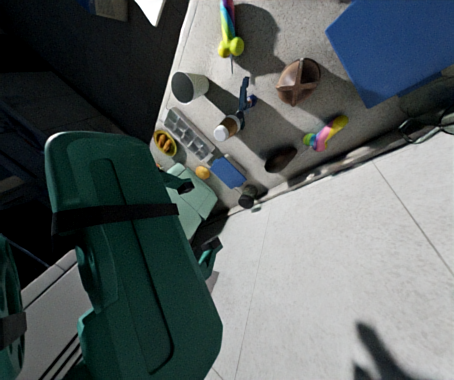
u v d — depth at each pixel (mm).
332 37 247
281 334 234
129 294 84
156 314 87
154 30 1139
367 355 160
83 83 1894
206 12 341
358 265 220
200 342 93
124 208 93
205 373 88
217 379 260
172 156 736
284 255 334
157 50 1224
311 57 312
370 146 342
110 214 85
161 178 139
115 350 68
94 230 78
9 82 1548
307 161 454
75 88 2004
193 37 382
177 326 90
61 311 276
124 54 1380
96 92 1893
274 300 280
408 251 191
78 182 85
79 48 1569
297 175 499
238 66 379
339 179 367
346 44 245
